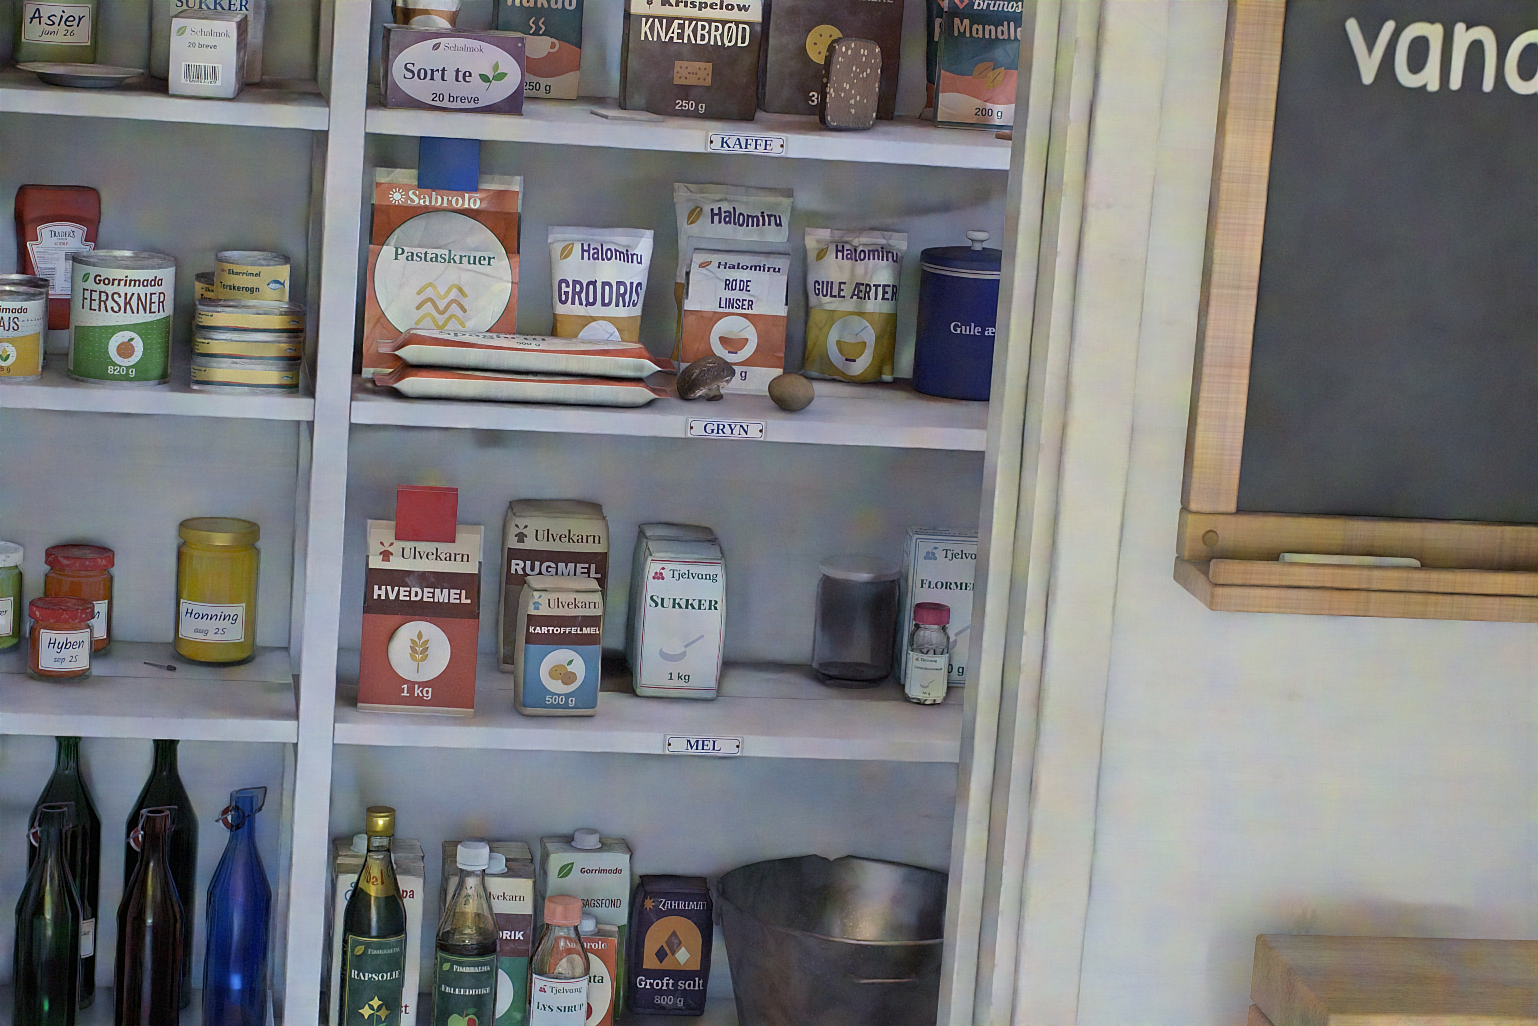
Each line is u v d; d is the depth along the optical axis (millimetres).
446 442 3909
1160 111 1584
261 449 3879
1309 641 1654
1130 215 1589
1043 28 1610
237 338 3551
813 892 4055
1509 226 1623
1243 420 1612
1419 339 1627
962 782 1689
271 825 3961
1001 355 1647
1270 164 1600
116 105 3471
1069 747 1633
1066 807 1638
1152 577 1636
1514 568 1645
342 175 3517
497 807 3997
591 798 4011
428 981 4023
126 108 3473
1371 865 1680
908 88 3912
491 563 3942
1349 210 1610
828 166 3915
